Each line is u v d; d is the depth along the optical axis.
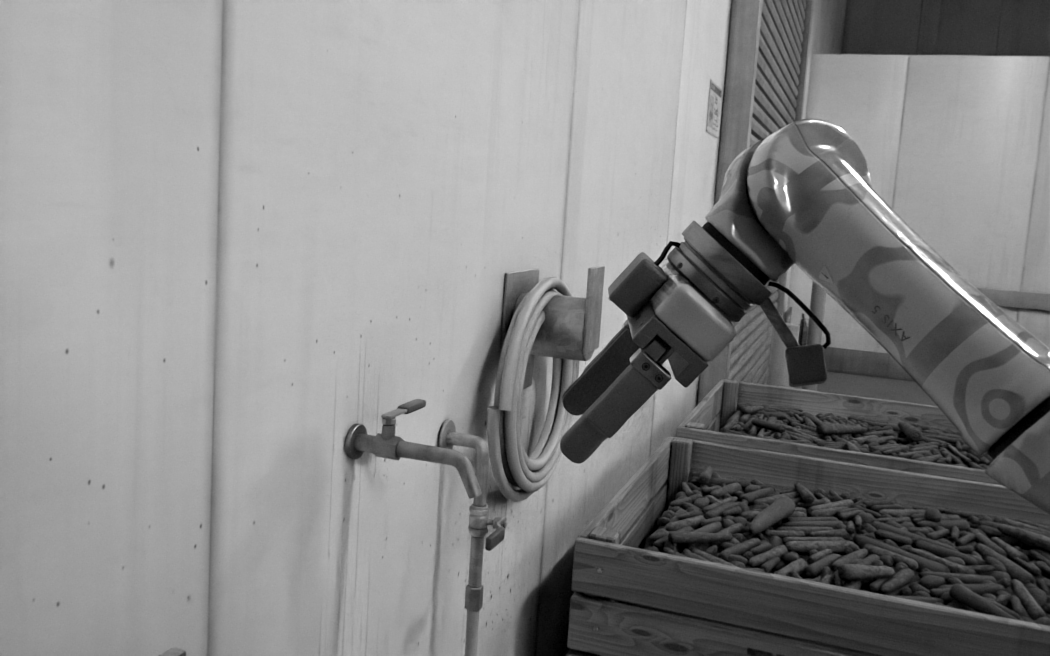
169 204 0.877
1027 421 0.486
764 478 2.757
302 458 1.140
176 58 0.867
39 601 0.779
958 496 2.579
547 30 1.818
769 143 0.571
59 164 0.754
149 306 0.866
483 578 1.786
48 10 0.729
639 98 2.581
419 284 1.397
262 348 1.039
